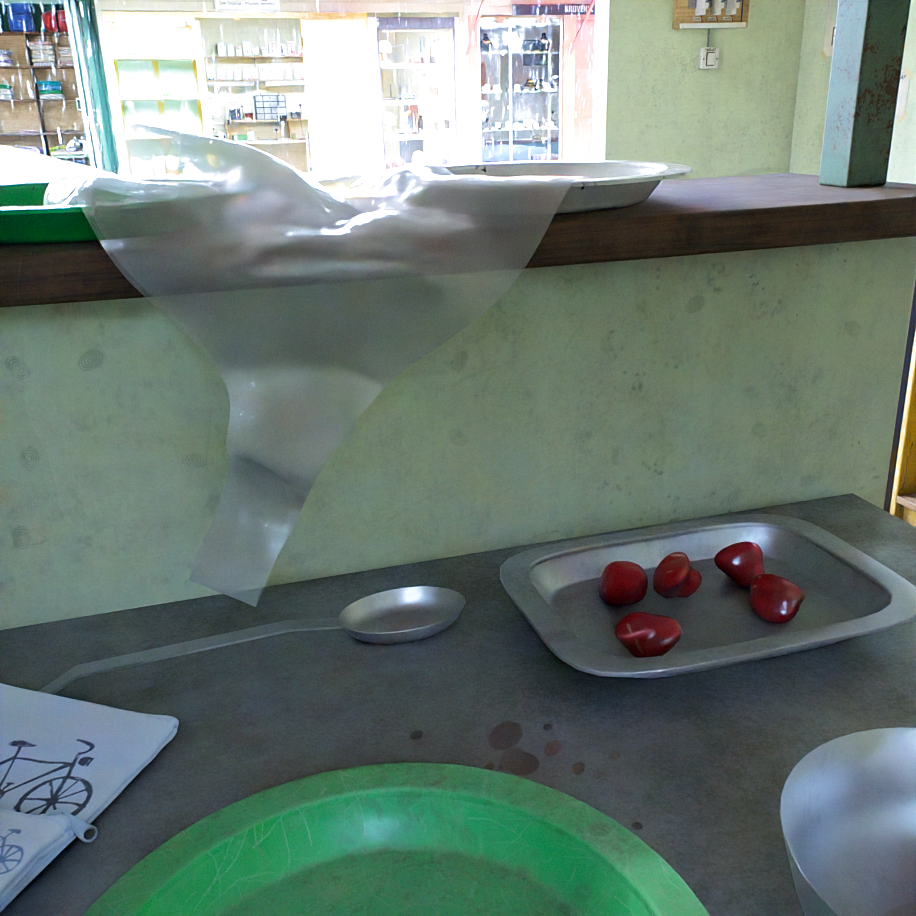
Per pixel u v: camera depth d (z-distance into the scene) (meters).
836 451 0.848
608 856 0.423
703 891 0.436
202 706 0.580
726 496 0.829
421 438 0.727
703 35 3.553
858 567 0.673
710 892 0.436
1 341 0.619
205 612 0.688
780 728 0.546
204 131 10.259
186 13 9.572
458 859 0.454
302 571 0.733
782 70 3.689
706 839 0.466
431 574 0.733
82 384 0.642
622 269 0.730
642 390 0.770
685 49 3.549
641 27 3.475
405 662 0.619
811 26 3.611
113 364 0.643
